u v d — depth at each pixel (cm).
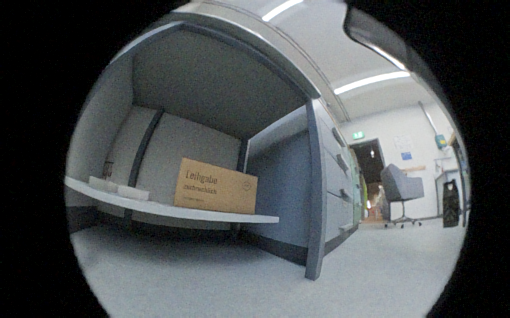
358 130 251.1
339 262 40.5
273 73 34.4
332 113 249.5
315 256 30.8
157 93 33.0
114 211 27.9
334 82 171.4
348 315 11.2
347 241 76.8
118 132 27.8
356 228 128.5
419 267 11.9
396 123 160.5
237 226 75.1
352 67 116.5
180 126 57.9
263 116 61.9
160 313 7.1
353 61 101.4
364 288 18.5
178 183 30.4
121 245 18.9
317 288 24.3
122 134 30.4
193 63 24.6
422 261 13.2
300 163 52.5
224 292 21.1
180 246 43.6
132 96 24.1
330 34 61.7
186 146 61.2
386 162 191.1
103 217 20.9
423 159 108.5
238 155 86.5
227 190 40.8
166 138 52.2
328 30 54.2
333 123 76.9
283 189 57.5
